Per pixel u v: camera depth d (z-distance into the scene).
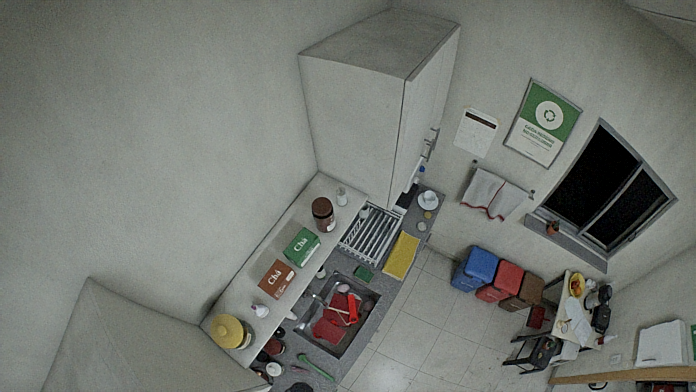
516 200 1.314
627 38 0.288
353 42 0.683
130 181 0.367
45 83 0.105
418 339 1.959
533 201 1.311
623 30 0.282
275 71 0.617
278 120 0.727
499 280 1.741
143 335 0.332
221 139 0.565
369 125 0.725
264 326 0.730
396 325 2.056
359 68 0.588
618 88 0.479
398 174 0.837
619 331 0.758
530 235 1.517
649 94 0.328
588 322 1.097
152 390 0.192
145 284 0.463
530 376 1.477
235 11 0.405
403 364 1.831
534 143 1.048
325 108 0.769
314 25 0.644
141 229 0.425
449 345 1.887
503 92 0.988
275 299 0.786
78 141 0.218
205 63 0.421
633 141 0.537
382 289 1.430
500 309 2.012
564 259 1.413
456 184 1.643
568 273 1.417
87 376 0.142
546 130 0.947
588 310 1.163
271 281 0.757
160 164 0.428
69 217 0.226
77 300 0.237
